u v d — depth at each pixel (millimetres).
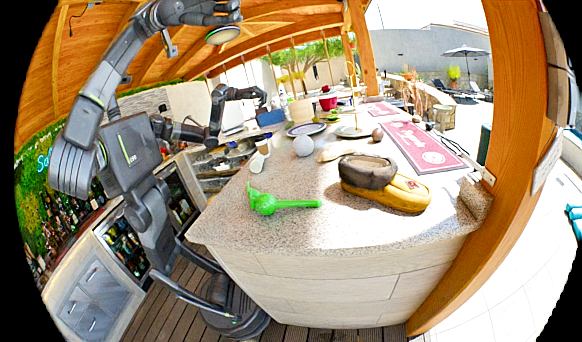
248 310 762
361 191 431
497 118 174
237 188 652
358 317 603
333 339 697
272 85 7604
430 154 518
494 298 383
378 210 381
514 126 129
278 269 462
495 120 181
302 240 362
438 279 387
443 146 539
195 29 1751
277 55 6233
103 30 499
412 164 500
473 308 450
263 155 864
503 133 163
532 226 463
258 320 747
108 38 645
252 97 634
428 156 511
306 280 466
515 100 113
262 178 679
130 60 164
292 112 1472
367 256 366
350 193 468
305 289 502
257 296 635
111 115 357
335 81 8854
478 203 232
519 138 120
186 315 883
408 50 7072
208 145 868
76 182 95
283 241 371
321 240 350
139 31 157
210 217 511
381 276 404
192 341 682
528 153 99
